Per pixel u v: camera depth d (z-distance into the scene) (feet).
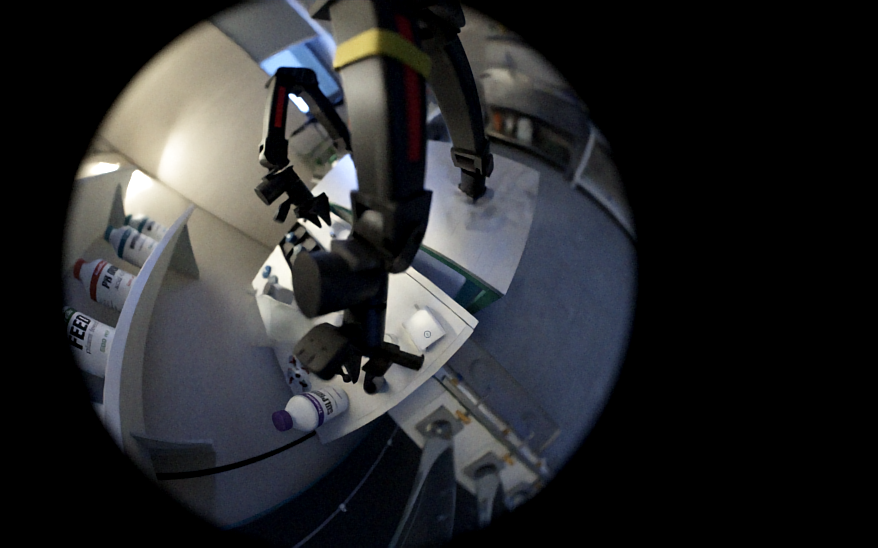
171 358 0.565
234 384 0.862
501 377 1.574
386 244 0.491
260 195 1.095
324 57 1.814
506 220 0.734
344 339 0.464
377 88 0.189
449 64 0.169
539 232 2.313
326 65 2.076
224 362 0.949
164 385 0.391
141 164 0.900
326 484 0.444
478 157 0.545
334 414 0.780
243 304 1.736
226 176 2.463
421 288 1.021
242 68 1.028
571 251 1.565
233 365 0.999
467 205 0.922
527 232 0.628
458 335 0.795
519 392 1.243
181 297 0.984
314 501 0.288
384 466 0.759
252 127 2.137
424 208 0.446
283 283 1.774
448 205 1.002
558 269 1.801
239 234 3.236
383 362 0.590
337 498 0.353
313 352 0.443
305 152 3.204
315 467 0.618
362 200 0.449
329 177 1.975
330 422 0.925
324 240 1.676
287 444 0.706
